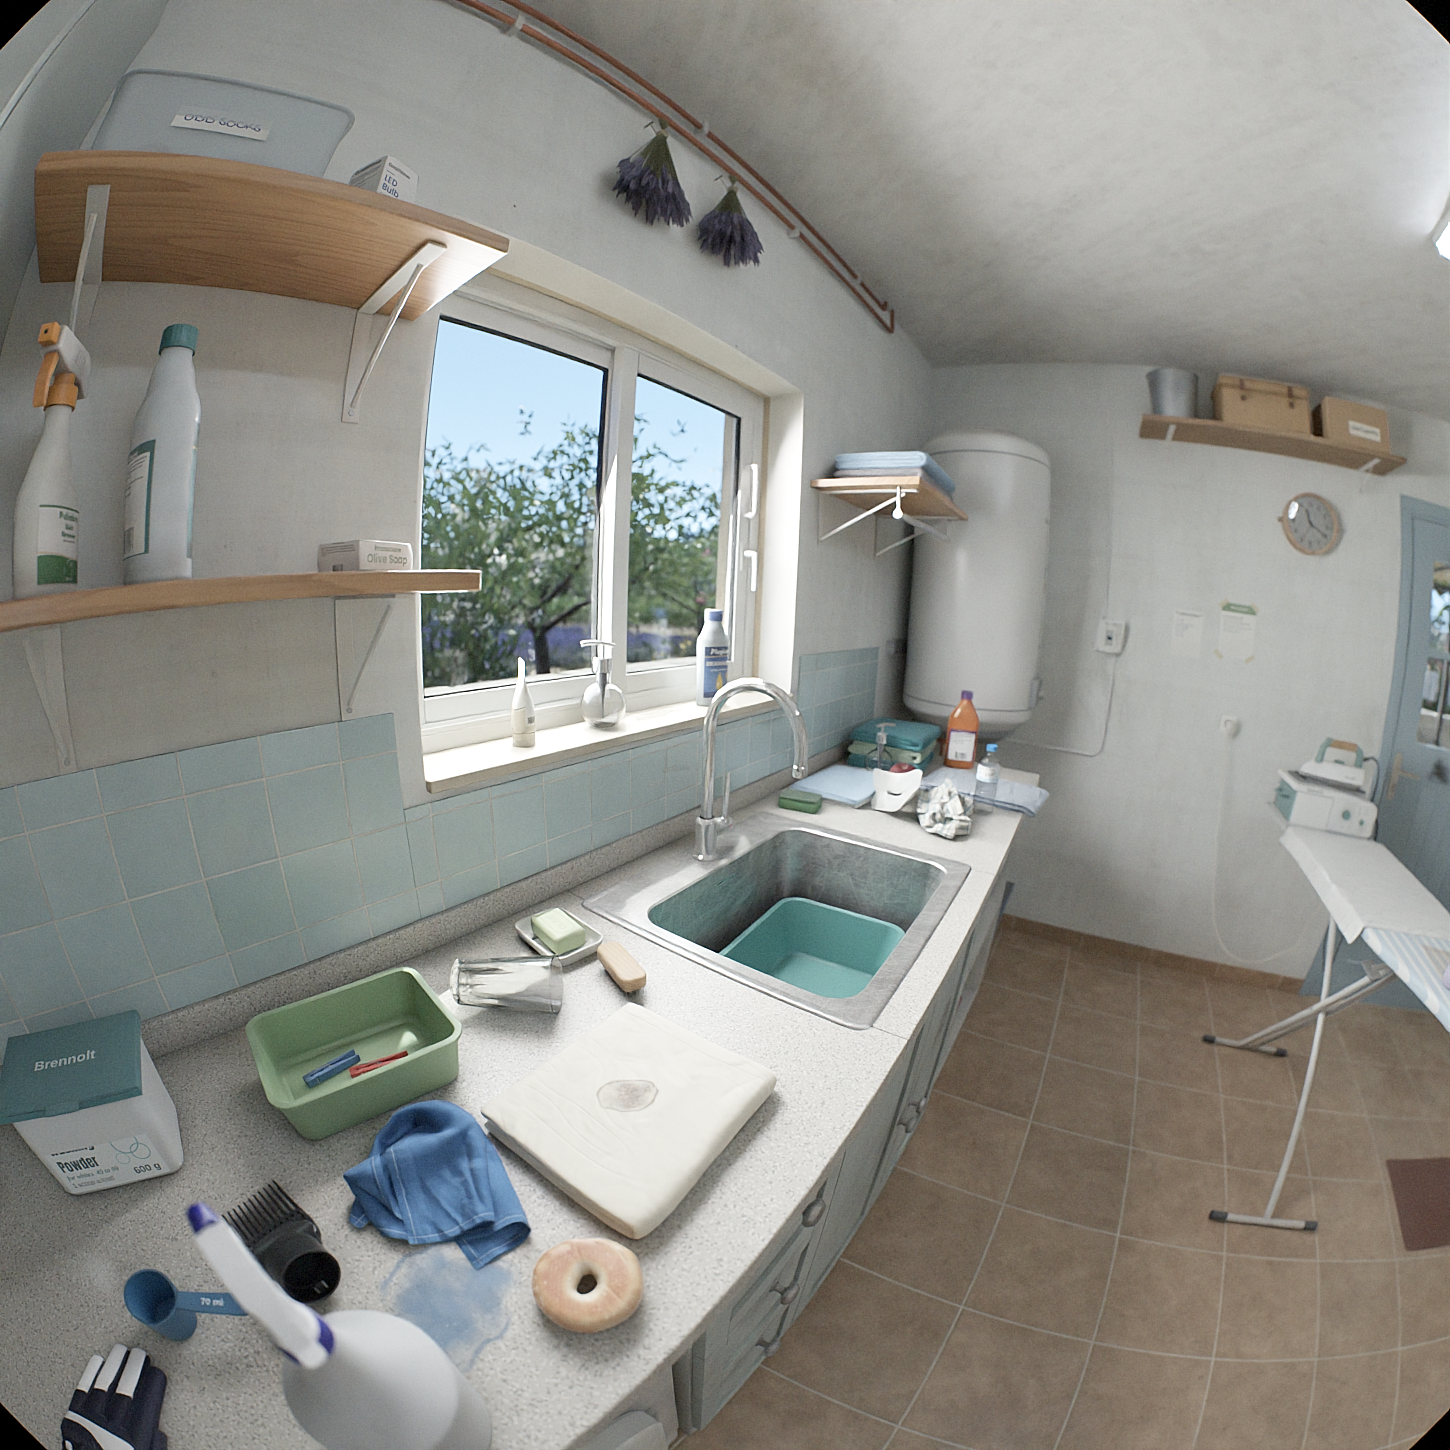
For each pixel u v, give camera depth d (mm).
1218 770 1805
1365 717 1388
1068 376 1878
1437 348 599
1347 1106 955
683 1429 541
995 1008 1881
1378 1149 723
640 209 802
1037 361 1917
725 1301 320
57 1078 216
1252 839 1736
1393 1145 696
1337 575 1391
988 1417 514
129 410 328
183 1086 383
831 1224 681
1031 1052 1630
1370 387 1040
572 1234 361
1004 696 1871
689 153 848
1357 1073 1062
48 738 320
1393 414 1057
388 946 684
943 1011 1072
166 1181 265
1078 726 2133
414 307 529
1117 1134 1216
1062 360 1850
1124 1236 879
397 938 695
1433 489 1014
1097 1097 1379
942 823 1265
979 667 1860
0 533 239
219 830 493
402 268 431
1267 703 1652
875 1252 985
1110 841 2106
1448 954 518
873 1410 583
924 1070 1082
